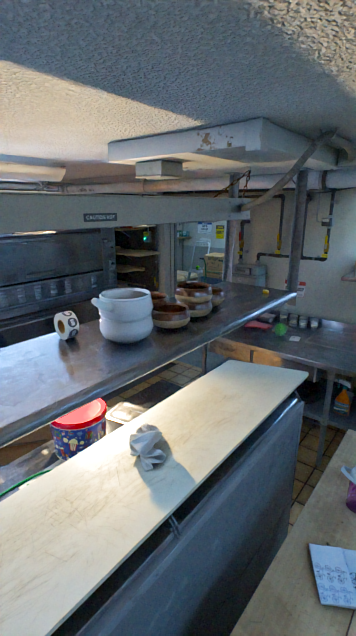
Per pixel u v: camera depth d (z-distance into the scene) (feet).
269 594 3.289
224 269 5.087
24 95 1.971
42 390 2.097
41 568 2.683
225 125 2.657
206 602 3.863
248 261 11.291
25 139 3.256
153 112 2.332
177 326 3.058
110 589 2.670
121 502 3.277
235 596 4.598
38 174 4.619
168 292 14.021
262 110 2.288
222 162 3.563
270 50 1.407
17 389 2.110
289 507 5.890
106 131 2.917
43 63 1.531
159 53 1.433
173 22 1.192
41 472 4.640
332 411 8.740
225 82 1.770
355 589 3.305
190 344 2.858
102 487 3.507
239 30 1.247
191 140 2.869
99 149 3.834
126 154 3.342
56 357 2.555
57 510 3.263
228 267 5.092
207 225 23.944
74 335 2.883
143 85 1.812
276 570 3.506
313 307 10.323
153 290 14.248
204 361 10.412
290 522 7.319
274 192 3.070
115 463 3.868
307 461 9.064
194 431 4.333
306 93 1.945
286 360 8.668
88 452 4.129
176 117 2.464
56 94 1.954
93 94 1.955
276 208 10.310
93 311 12.717
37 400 1.989
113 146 3.422
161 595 3.038
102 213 2.323
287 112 2.338
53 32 1.259
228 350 9.706
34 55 1.450
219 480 3.720
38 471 4.699
